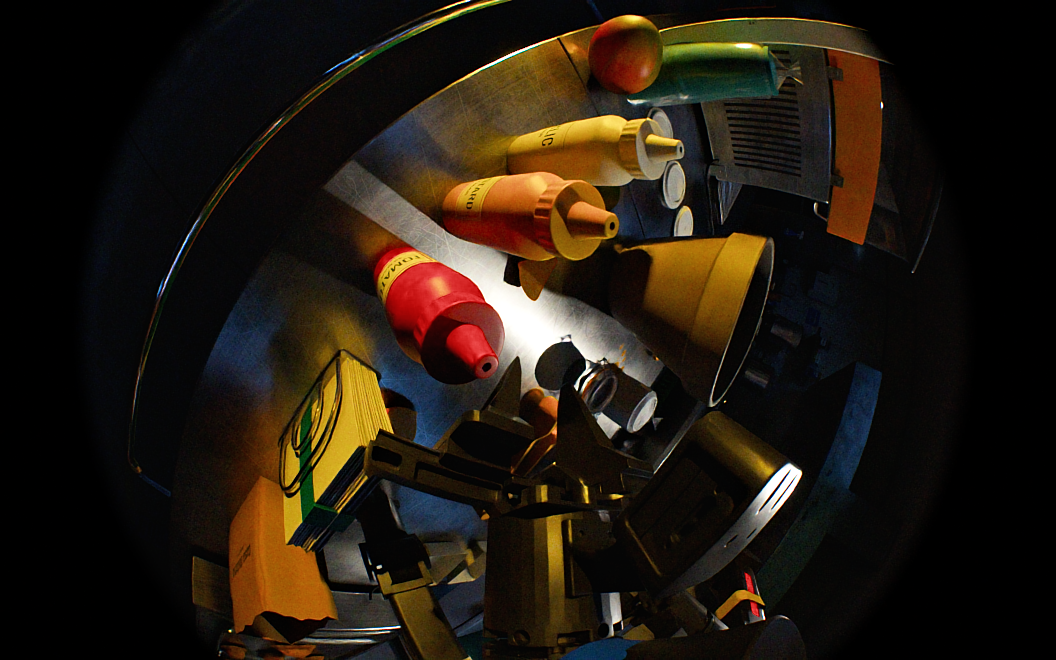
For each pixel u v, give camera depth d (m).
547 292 0.357
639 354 0.579
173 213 0.395
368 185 0.195
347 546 0.311
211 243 0.558
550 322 0.381
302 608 0.117
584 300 0.405
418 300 0.134
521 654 0.052
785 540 0.709
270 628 0.099
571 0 0.860
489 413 0.101
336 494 0.148
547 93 0.245
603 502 0.121
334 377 0.227
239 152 0.134
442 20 0.183
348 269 0.213
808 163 0.291
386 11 0.538
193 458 0.140
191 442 0.138
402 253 0.201
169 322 0.491
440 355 0.126
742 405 1.781
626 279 0.377
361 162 0.183
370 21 0.533
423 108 0.190
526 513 0.094
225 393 0.164
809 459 1.189
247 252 0.673
